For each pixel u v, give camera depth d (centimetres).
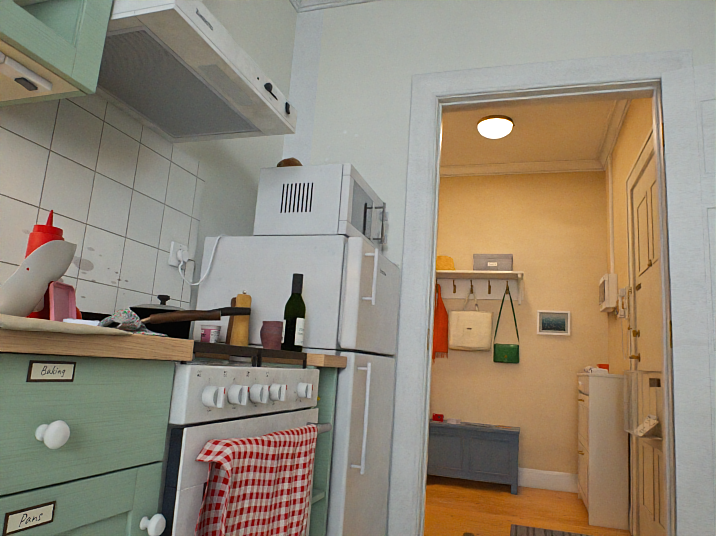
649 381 276.8
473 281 459.6
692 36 208.4
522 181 465.0
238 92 137.6
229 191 211.0
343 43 257.7
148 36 115.7
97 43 105.8
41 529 63.7
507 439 395.5
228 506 88.0
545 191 457.3
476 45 236.1
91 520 71.3
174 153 176.4
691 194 189.9
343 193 181.4
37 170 126.6
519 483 418.0
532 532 294.0
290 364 148.7
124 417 77.3
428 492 376.6
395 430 212.2
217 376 96.5
